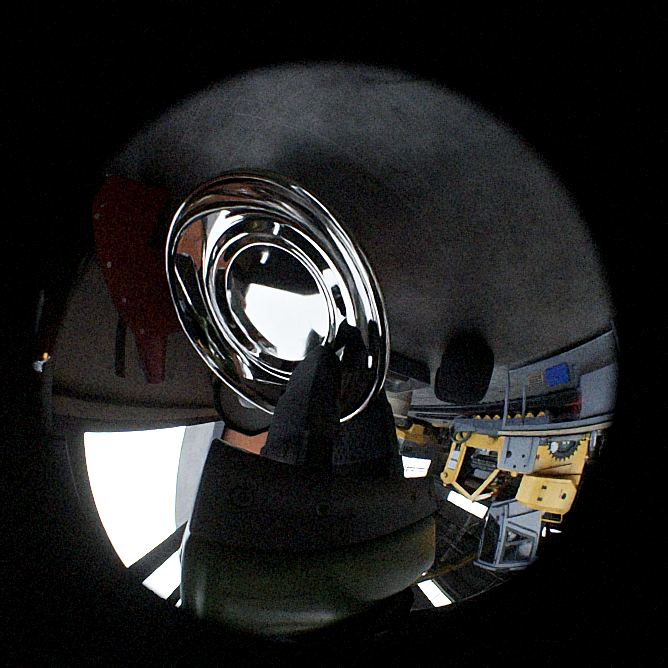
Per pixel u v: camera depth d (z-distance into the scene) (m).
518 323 0.077
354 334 0.075
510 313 0.077
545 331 0.058
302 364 0.087
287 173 0.056
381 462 0.057
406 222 0.068
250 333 0.122
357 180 0.054
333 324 0.081
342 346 0.085
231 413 0.386
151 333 0.099
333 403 0.056
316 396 0.054
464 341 0.128
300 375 0.080
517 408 1.748
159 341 0.110
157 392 0.363
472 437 3.047
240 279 0.091
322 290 0.076
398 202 0.059
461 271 0.078
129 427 0.221
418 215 0.061
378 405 0.074
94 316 0.100
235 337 0.123
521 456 0.591
